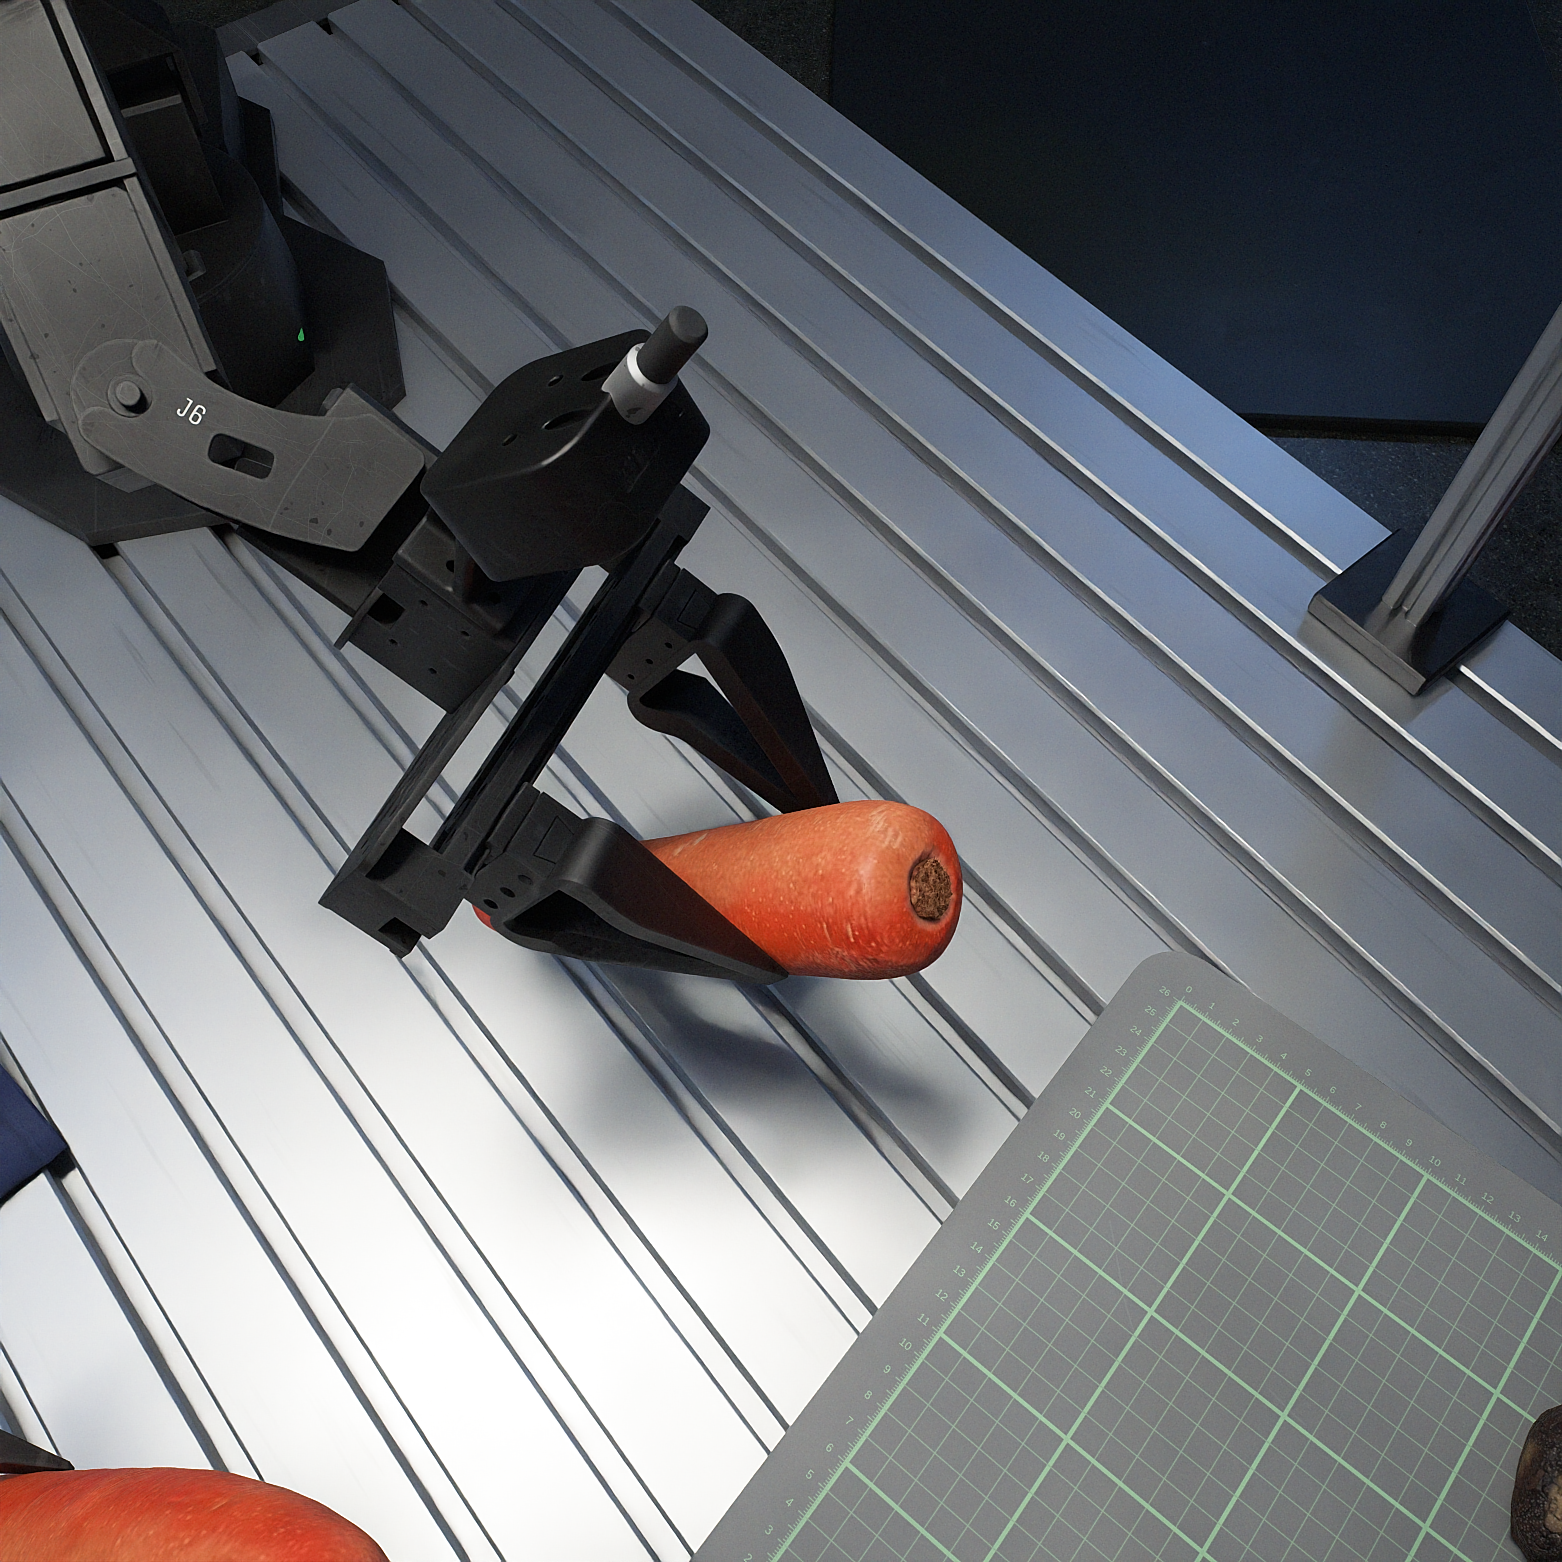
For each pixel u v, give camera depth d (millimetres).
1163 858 569
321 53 819
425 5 843
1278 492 665
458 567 330
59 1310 479
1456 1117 518
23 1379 468
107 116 330
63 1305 480
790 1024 545
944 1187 504
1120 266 1802
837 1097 531
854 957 380
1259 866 572
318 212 754
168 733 592
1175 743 596
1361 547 649
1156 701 606
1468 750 596
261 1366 471
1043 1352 474
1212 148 1919
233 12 2074
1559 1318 482
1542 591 1580
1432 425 1679
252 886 558
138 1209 496
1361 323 1756
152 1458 457
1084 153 1910
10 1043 525
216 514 385
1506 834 585
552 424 293
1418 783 588
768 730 406
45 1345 474
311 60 816
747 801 586
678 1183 503
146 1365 471
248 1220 495
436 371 696
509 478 283
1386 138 1934
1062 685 612
